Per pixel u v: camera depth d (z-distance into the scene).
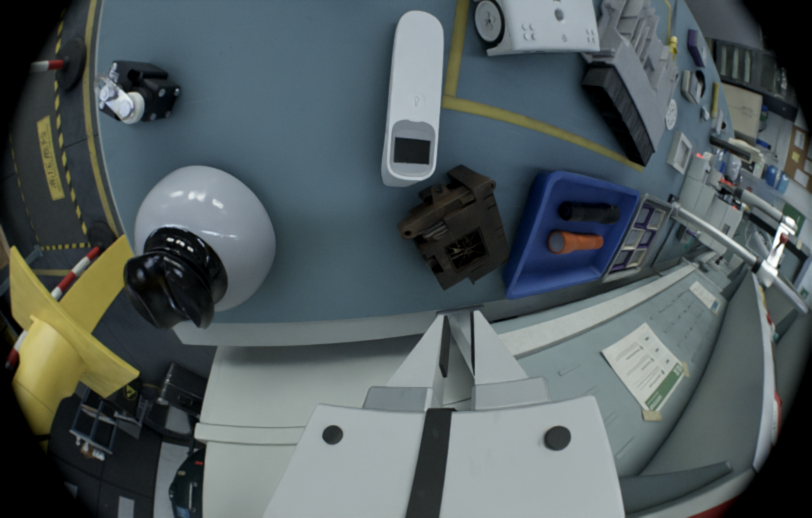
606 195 0.308
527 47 0.133
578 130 0.238
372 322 0.321
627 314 0.397
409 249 0.268
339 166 0.201
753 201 0.203
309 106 0.167
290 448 0.241
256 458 0.215
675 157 0.303
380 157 0.206
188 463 1.134
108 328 0.911
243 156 0.171
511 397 0.064
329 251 0.243
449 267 0.226
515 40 0.129
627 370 0.273
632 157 0.274
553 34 0.128
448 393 0.354
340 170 0.203
